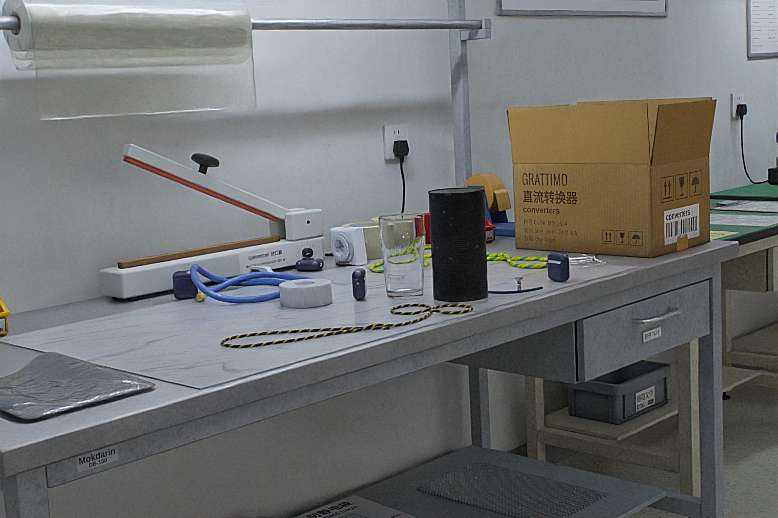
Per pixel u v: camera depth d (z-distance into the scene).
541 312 2.065
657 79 3.854
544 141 2.556
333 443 2.866
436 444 3.154
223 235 2.572
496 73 3.235
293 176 2.711
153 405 1.477
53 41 2.056
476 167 3.199
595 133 2.462
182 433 1.542
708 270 2.560
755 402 4.091
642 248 2.430
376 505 2.688
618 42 3.670
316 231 2.578
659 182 2.420
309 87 2.729
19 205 2.212
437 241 2.010
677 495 2.750
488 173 2.982
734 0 4.197
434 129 3.061
